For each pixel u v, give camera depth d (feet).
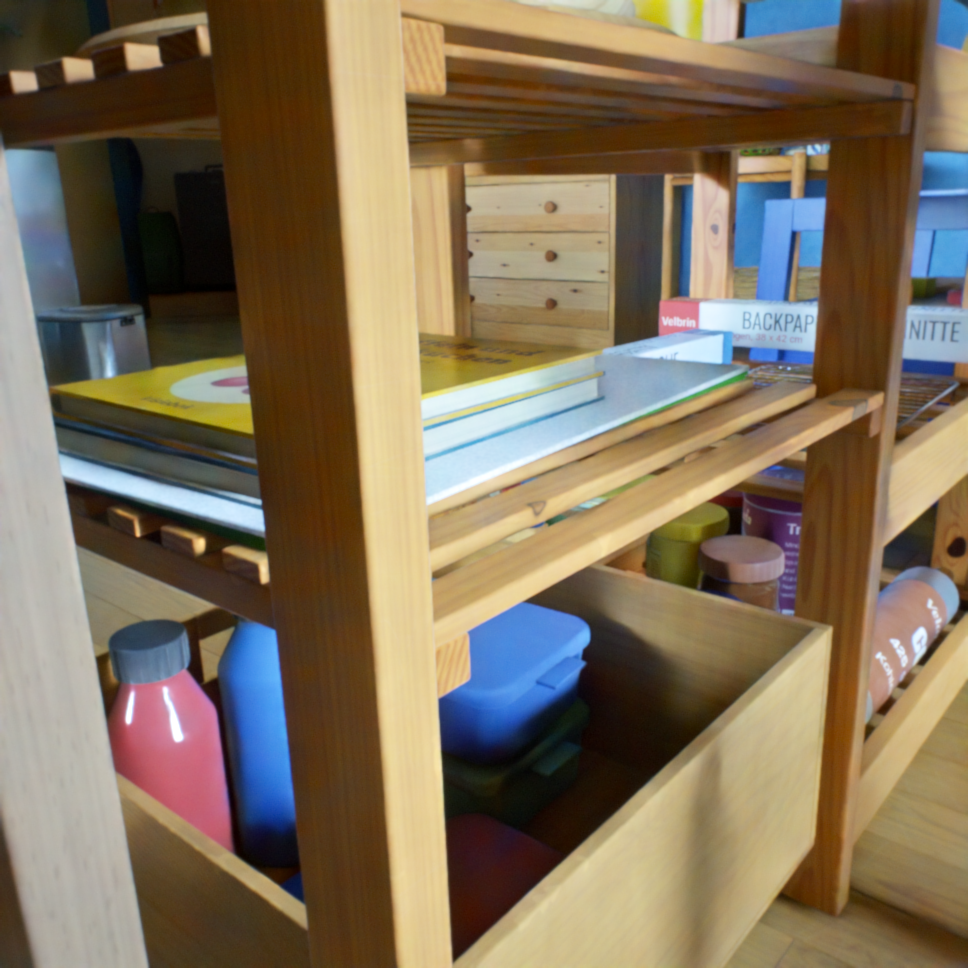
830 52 1.867
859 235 1.680
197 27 0.841
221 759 1.776
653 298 9.837
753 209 9.521
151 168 18.103
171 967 1.469
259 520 1.041
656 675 2.186
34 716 0.557
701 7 2.216
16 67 10.354
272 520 0.830
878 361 1.713
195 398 1.252
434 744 0.858
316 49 0.649
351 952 0.929
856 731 1.941
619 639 2.231
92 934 0.614
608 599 2.222
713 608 2.037
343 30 0.644
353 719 0.825
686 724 2.164
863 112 1.577
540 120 1.694
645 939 1.441
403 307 0.732
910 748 2.406
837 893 2.057
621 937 1.374
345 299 0.694
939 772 2.626
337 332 0.709
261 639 1.873
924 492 2.082
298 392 0.759
